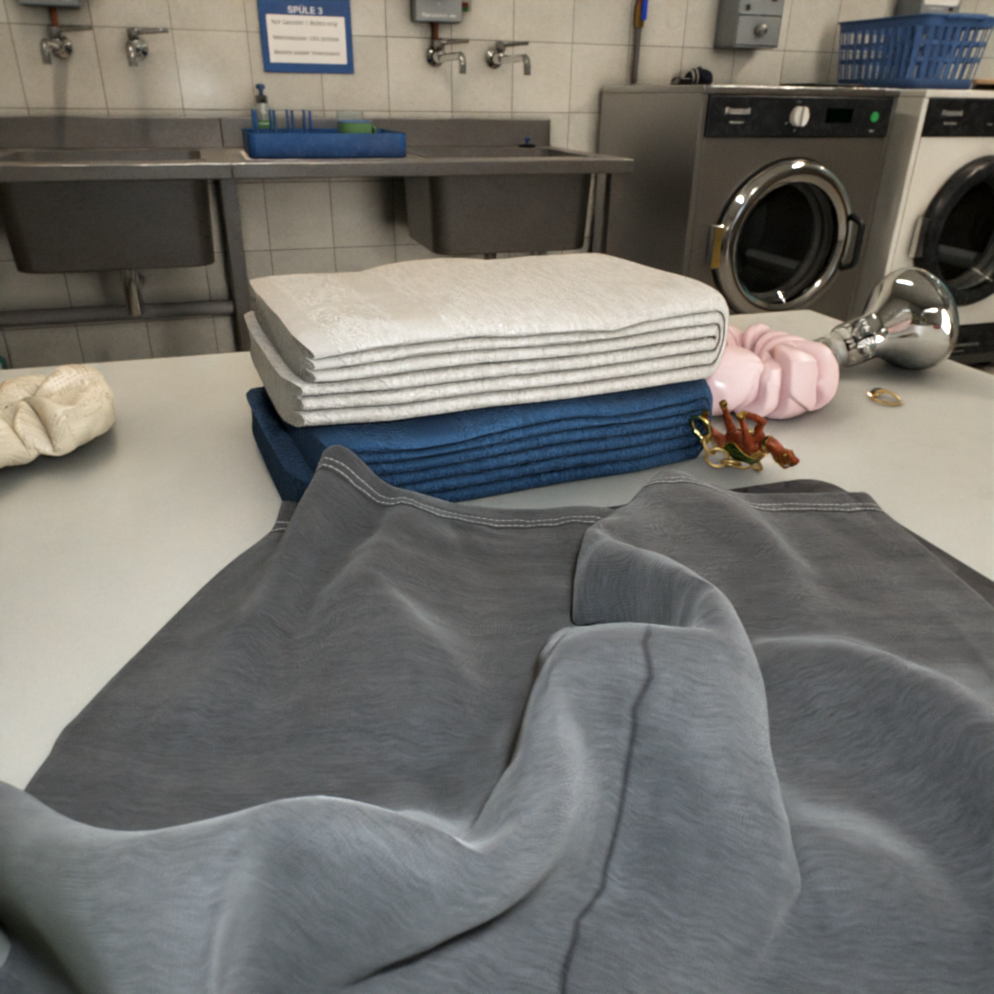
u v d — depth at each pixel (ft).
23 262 6.286
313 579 1.045
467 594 1.054
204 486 1.402
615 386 1.386
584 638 0.680
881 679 0.835
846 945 0.614
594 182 9.152
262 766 0.794
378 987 0.583
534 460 1.378
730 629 0.712
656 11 8.572
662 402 1.436
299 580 1.020
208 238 6.660
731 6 8.535
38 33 7.020
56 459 1.496
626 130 8.259
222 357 2.084
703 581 0.805
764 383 1.666
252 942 0.531
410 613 0.945
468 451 1.317
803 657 0.893
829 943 0.619
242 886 0.497
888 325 1.956
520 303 1.350
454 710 0.826
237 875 0.490
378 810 0.534
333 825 0.511
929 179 8.031
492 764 0.762
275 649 0.932
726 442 1.465
